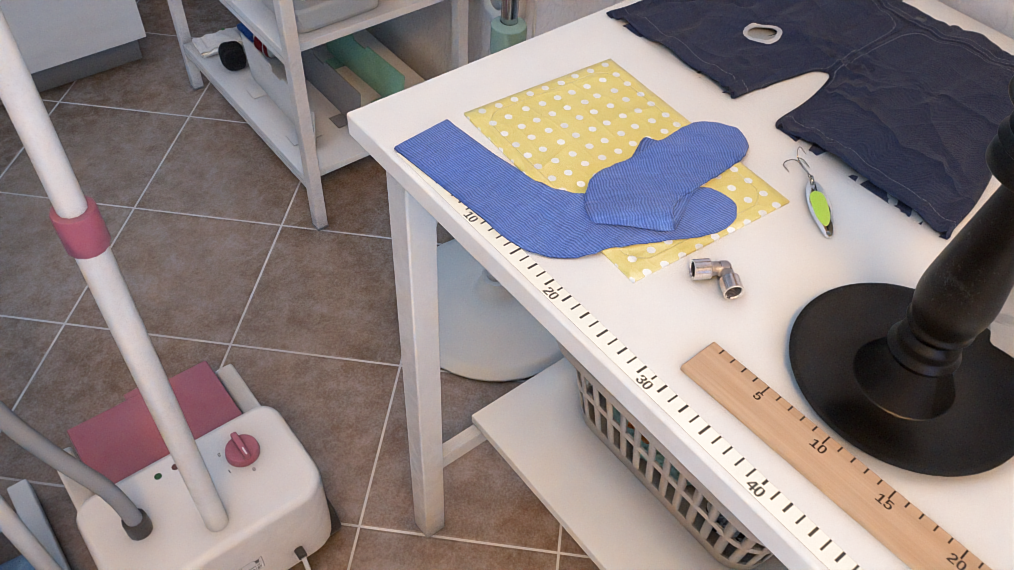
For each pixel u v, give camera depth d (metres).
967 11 0.938
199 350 1.570
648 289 0.642
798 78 0.834
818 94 0.807
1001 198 0.466
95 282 0.759
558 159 0.732
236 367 1.549
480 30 1.734
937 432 0.567
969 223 0.492
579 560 1.336
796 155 0.755
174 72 2.128
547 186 0.703
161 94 2.067
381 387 1.534
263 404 1.499
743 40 0.866
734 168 0.734
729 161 0.735
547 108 0.779
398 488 1.404
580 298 0.633
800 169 0.743
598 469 1.197
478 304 1.621
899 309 0.634
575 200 0.694
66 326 1.593
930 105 0.802
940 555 0.506
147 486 1.169
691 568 1.108
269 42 1.516
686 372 0.589
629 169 0.718
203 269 1.701
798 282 0.654
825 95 0.809
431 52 1.935
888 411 0.576
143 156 1.916
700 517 1.152
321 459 1.433
